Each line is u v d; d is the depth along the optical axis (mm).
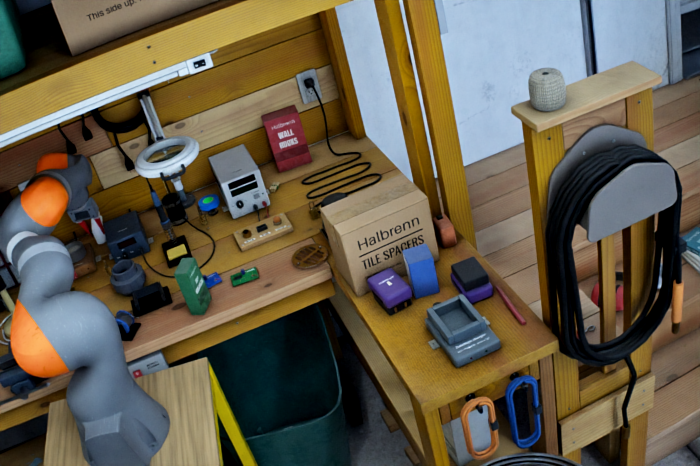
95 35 1805
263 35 2615
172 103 2618
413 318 2018
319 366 2840
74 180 2272
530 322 1907
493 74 3017
